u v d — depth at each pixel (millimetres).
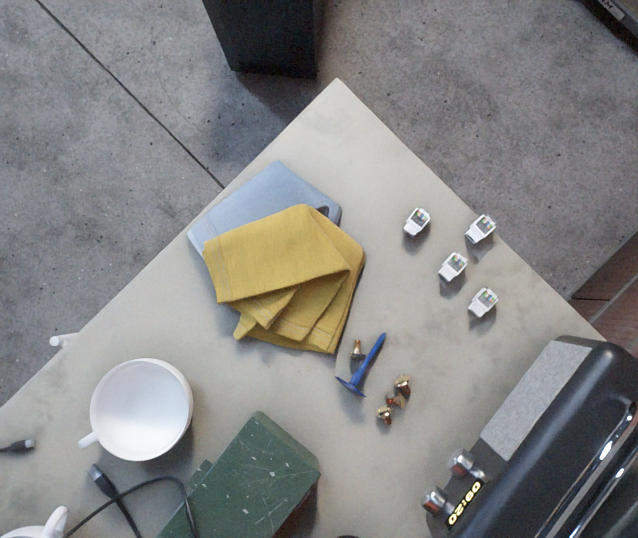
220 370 773
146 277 780
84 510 766
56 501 766
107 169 1680
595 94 1686
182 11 1701
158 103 1689
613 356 622
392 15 1699
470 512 629
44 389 773
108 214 1674
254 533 702
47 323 1660
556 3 1698
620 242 1665
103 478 757
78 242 1671
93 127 1686
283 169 758
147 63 1694
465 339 774
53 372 774
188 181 1678
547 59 1691
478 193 1673
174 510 765
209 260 749
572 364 646
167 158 1681
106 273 1666
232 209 759
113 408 749
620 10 1575
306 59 1536
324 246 730
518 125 1682
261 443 707
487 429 727
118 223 1673
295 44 1451
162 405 764
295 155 787
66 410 772
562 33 1694
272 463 705
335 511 764
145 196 1676
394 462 767
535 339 774
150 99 1689
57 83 1692
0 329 1660
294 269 734
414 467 767
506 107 1685
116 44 1697
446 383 772
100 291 1664
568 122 1682
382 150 787
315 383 772
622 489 757
